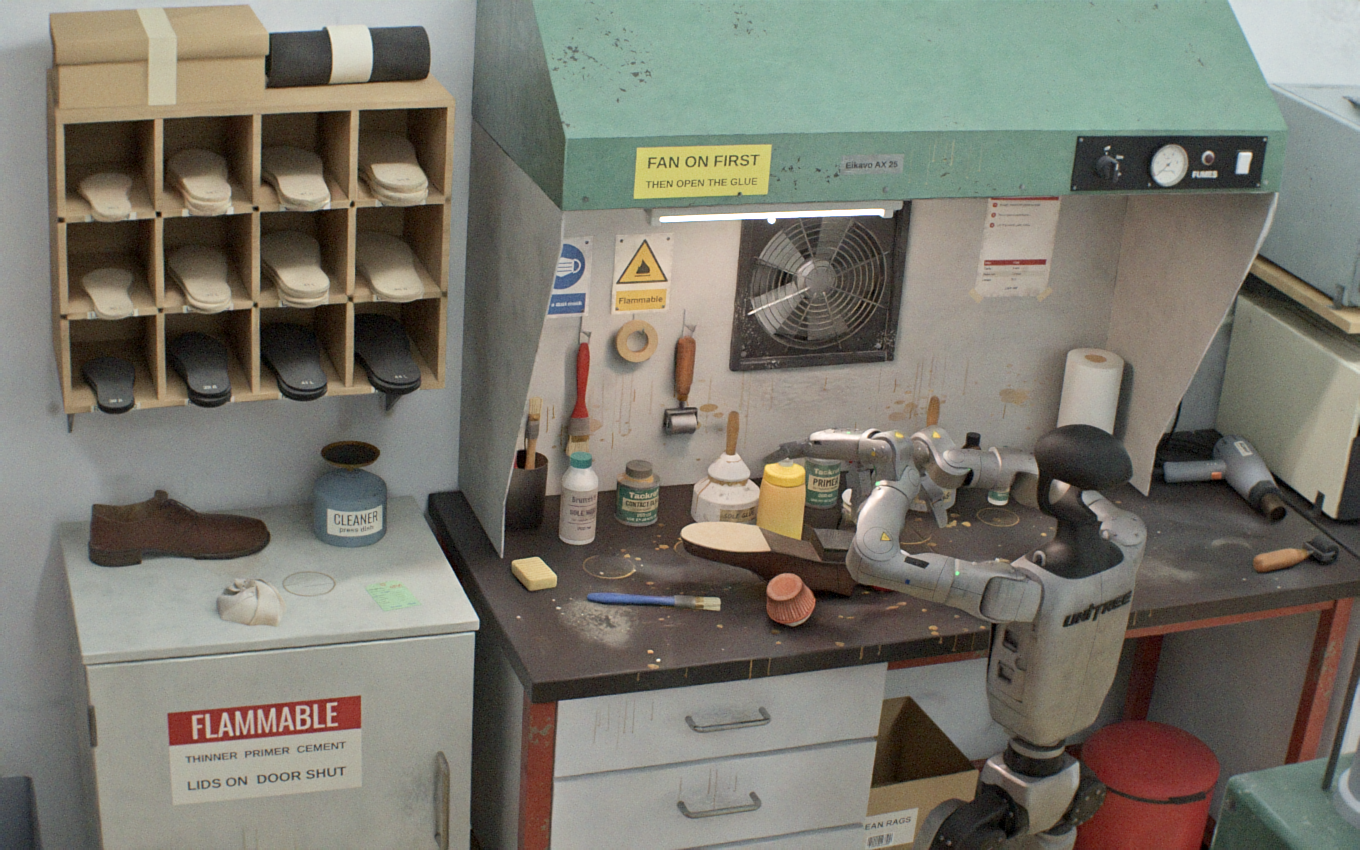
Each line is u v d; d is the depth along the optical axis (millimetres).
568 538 3427
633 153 2909
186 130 3174
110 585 3174
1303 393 3761
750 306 3579
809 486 3610
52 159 2972
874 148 3031
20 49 3058
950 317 3723
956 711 4192
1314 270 3700
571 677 3034
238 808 3166
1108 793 3811
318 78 3035
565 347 3494
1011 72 3159
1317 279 3693
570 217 3404
